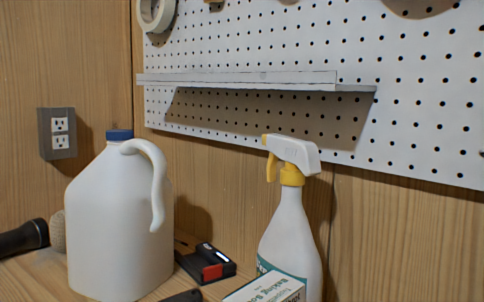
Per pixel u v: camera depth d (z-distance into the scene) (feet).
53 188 2.787
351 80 1.567
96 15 2.839
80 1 2.745
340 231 1.766
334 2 1.592
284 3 1.786
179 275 2.102
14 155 2.576
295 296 1.231
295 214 1.539
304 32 1.717
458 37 1.267
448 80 1.299
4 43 2.453
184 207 2.729
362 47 1.518
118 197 1.738
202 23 2.251
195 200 2.618
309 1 1.682
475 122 1.253
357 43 1.532
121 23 2.986
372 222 1.641
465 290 1.401
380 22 1.454
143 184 1.843
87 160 2.940
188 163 2.639
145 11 2.566
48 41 2.630
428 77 1.345
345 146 1.616
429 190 1.453
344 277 1.774
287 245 1.535
